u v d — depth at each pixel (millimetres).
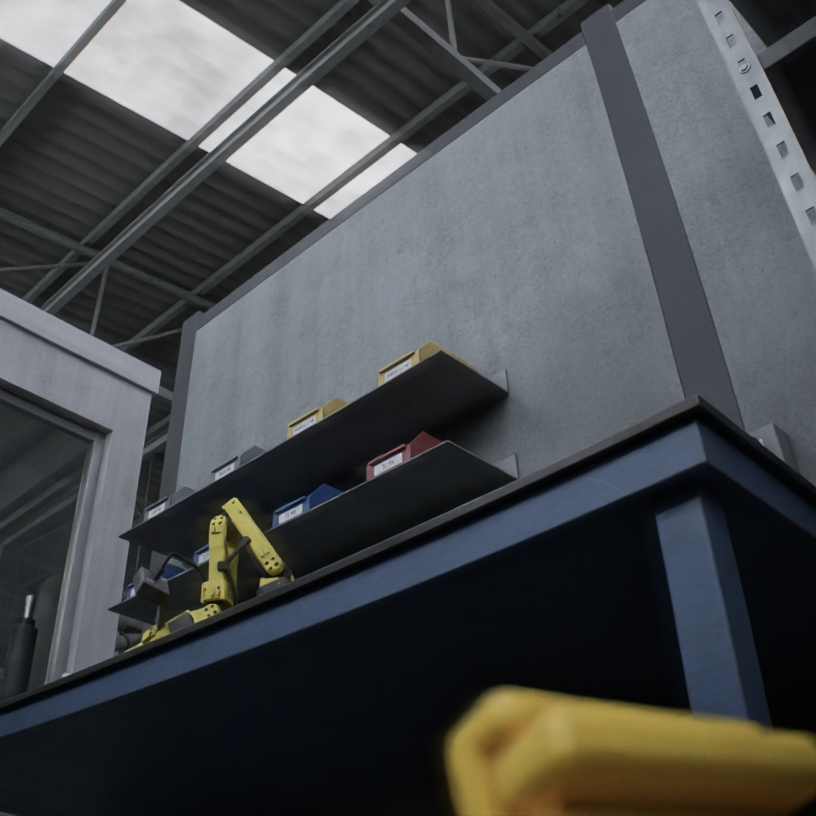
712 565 641
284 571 1265
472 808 76
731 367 1395
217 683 1030
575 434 1565
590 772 70
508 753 75
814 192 921
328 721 1138
